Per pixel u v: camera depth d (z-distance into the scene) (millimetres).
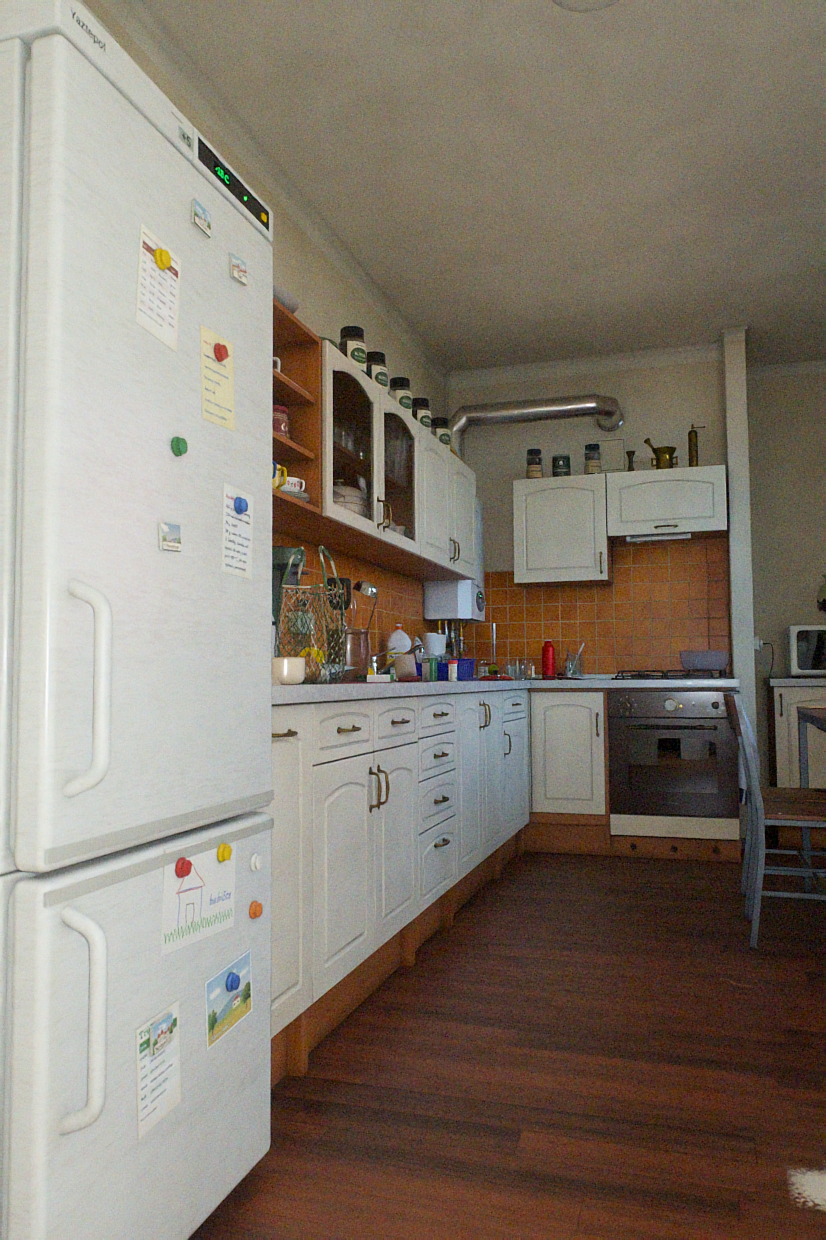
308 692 1986
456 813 3226
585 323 4693
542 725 4569
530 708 4610
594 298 4384
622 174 3305
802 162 3236
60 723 1098
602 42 2618
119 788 1205
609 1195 1531
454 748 3216
